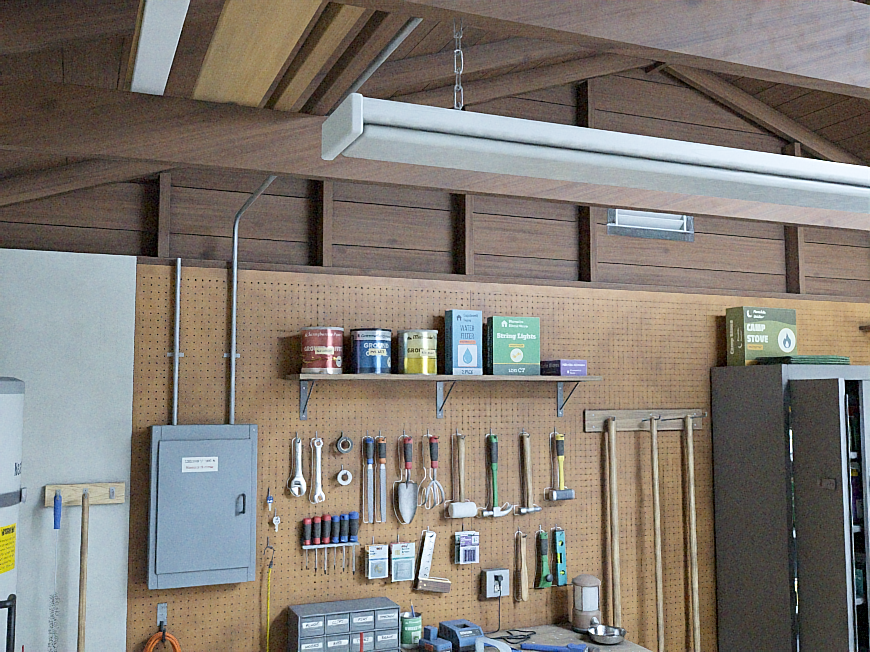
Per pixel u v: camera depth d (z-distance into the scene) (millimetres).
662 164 1166
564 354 3690
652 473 3704
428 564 3347
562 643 3290
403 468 3368
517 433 3574
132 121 1782
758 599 3655
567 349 3698
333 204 3437
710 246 4162
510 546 3522
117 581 2937
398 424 3375
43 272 2921
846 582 3096
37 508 2859
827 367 3671
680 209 2315
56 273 2936
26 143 1700
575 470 3668
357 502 3285
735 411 3816
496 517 3507
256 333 3185
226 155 1852
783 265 4334
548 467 3618
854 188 1303
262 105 2747
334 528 3200
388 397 3366
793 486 3675
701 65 1281
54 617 2798
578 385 3705
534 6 1142
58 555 2872
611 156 1135
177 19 1442
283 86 1798
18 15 1673
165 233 3091
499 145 1070
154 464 2922
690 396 3932
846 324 4342
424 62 2981
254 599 3109
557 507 3620
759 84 4108
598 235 3916
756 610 3663
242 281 3180
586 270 3812
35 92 1714
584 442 3695
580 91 3904
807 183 1266
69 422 2916
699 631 3581
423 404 3421
